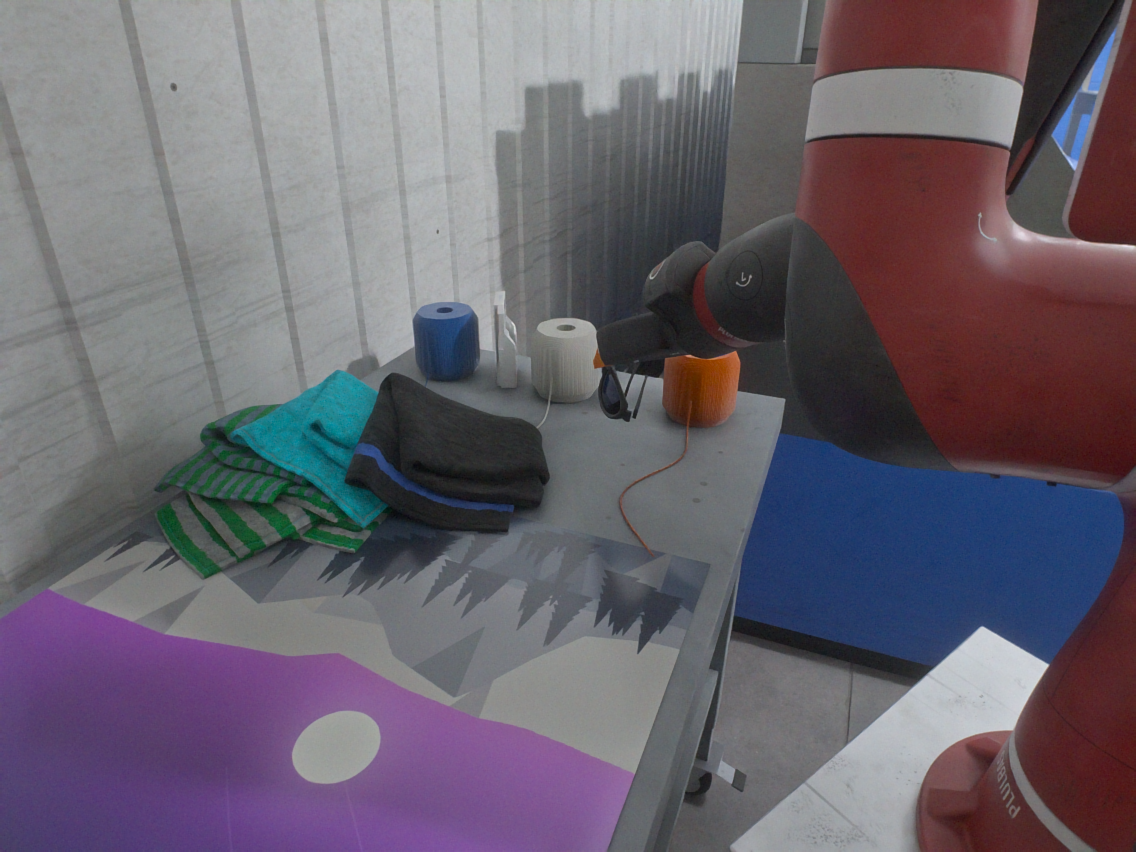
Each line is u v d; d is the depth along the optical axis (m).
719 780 1.440
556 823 0.467
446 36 1.233
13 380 0.681
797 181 1.275
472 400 1.036
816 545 1.582
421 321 1.058
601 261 2.242
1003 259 0.353
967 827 0.469
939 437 0.373
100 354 0.750
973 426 0.363
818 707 1.603
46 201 0.670
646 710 0.549
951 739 0.545
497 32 1.408
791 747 1.509
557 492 0.823
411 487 0.766
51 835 0.453
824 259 0.381
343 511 0.752
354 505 0.751
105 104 0.715
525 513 0.785
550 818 0.470
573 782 0.494
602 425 0.970
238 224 0.903
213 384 0.907
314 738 0.524
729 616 1.162
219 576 0.684
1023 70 0.348
